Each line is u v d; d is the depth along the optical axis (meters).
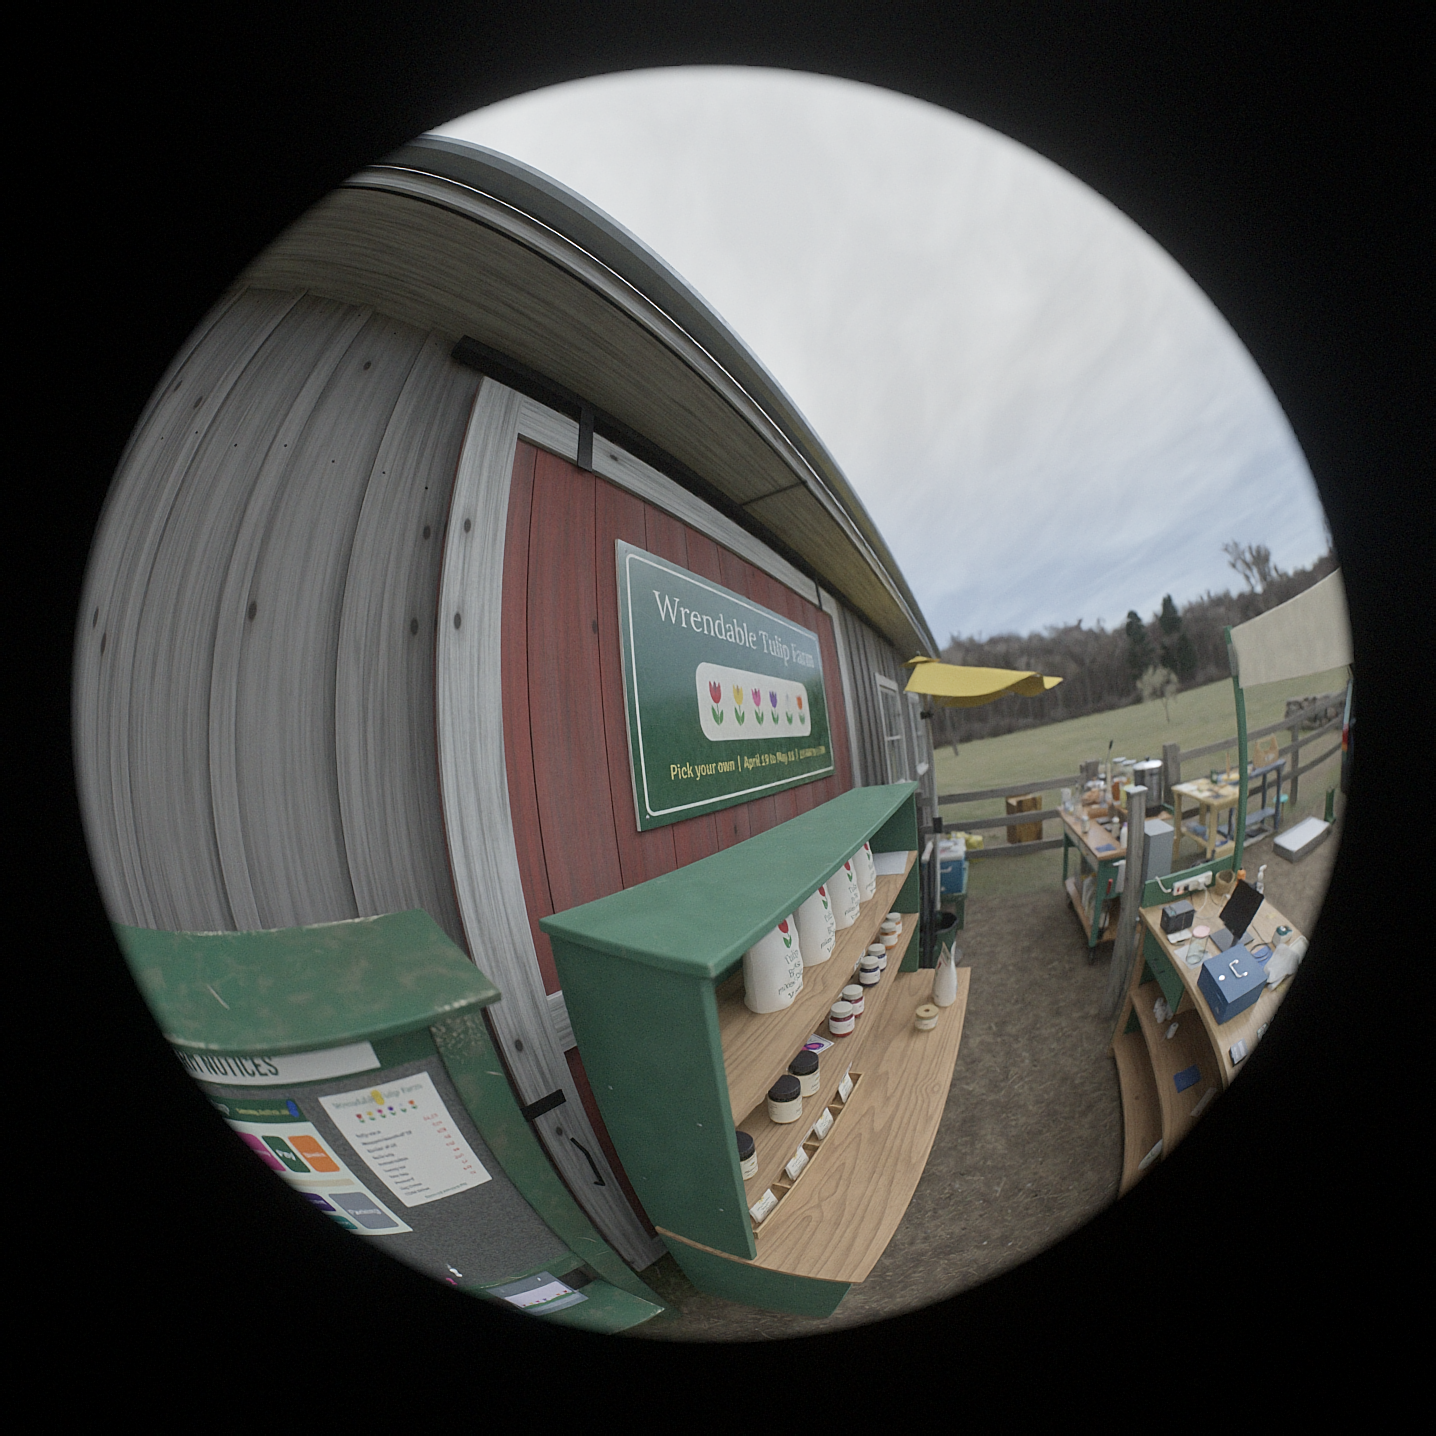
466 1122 0.292
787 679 1.909
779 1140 0.519
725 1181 0.349
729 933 0.448
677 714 1.220
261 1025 0.127
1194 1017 0.516
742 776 1.461
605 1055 0.466
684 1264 0.370
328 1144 0.119
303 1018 0.172
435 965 0.335
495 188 0.313
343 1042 0.180
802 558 2.379
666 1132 0.406
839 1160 0.602
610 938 0.453
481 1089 0.321
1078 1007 1.502
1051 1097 0.935
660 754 1.133
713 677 1.406
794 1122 0.568
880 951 1.165
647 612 1.177
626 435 1.190
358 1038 0.194
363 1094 0.209
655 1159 0.417
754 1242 0.318
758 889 0.604
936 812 2.946
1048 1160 0.545
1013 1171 0.600
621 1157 0.461
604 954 0.462
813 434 1.538
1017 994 1.954
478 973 0.347
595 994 0.472
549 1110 0.582
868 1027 0.873
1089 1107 0.707
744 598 1.685
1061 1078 1.024
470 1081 0.315
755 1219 0.422
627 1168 0.454
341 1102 0.178
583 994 0.485
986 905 3.556
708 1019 0.384
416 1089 0.267
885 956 1.167
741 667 1.572
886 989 1.045
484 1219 0.199
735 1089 0.446
